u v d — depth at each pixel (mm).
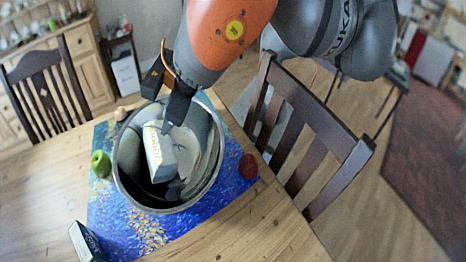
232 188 449
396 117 1404
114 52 1985
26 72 495
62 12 1290
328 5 178
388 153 1101
